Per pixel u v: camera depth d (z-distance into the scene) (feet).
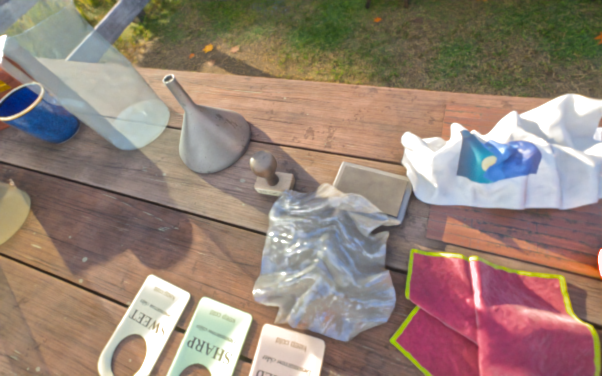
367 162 1.345
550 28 5.039
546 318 0.884
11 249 1.534
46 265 1.441
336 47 6.017
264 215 1.323
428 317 0.996
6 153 1.923
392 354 0.979
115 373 1.132
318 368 0.996
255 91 1.728
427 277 1.043
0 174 1.839
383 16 6.193
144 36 7.723
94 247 1.434
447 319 0.951
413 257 1.098
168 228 1.399
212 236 1.330
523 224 1.081
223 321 1.134
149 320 1.196
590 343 0.848
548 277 0.984
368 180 1.247
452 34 5.517
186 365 1.086
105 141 1.791
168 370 1.097
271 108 1.634
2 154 1.926
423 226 1.155
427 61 5.327
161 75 2.000
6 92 1.889
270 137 1.535
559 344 0.853
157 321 1.187
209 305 1.175
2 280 1.449
